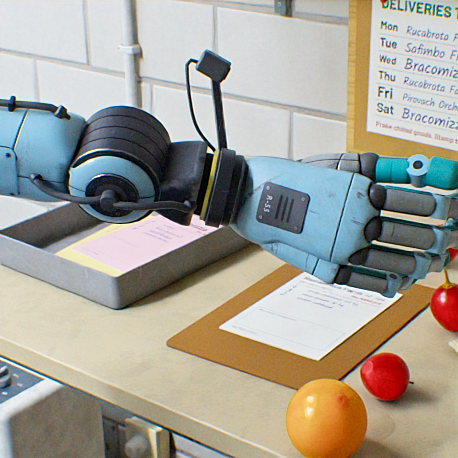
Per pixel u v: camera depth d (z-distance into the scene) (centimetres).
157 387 127.3
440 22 151.9
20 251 155.0
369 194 87.2
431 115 157.5
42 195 90.7
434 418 120.0
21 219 228.8
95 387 130.4
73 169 88.2
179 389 126.8
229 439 118.4
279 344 134.9
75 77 204.4
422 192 88.5
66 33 202.2
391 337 137.0
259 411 122.1
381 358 121.5
